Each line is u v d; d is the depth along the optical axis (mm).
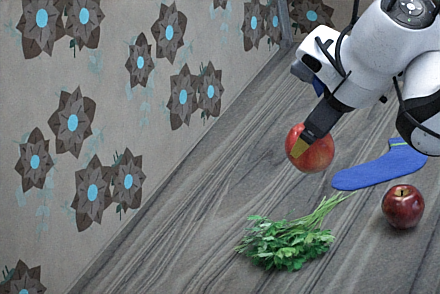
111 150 1773
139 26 1815
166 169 1952
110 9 1726
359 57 1244
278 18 2349
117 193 1804
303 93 2157
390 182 1805
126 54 1786
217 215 1815
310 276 1615
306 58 1315
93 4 1679
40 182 1597
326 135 1453
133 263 1733
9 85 1504
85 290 1690
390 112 2021
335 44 1322
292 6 2336
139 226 1829
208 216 1818
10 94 1509
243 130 2065
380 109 2038
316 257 1656
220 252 1716
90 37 1682
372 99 1303
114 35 1746
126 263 1737
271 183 1874
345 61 1273
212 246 1736
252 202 1831
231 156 1985
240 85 2204
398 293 1538
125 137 1810
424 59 1231
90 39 1682
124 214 1832
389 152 1873
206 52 2051
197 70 2025
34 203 1588
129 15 1782
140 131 1854
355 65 1261
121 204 1819
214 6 2062
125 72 1789
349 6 2264
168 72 1923
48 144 1607
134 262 1735
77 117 1671
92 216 1739
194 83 2019
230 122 2104
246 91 2212
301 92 2162
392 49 1207
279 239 1635
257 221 1677
